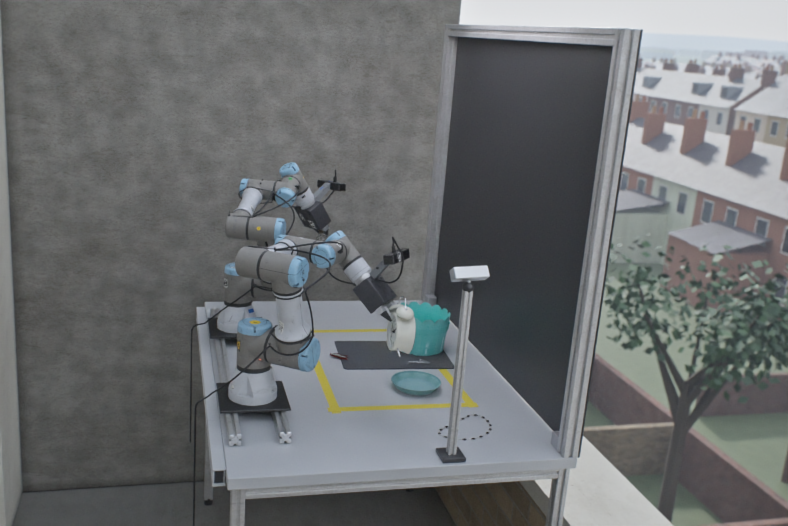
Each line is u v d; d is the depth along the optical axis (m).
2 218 2.816
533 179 2.369
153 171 3.032
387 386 2.448
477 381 2.534
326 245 2.180
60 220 2.998
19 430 3.164
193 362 3.267
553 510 2.147
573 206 2.136
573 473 2.547
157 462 3.343
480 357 2.729
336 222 3.257
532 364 2.371
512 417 2.308
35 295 3.047
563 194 2.190
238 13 2.957
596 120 2.023
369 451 2.059
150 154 3.013
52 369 3.136
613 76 1.876
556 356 2.225
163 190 3.059
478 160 2.788
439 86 3.212
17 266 3.004
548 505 2.173
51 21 2.815
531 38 2.291
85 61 2.875
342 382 2.451
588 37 1.999
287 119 3.101
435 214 3.160
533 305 2.366
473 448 2.115
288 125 3.108
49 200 2.970
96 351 3.159
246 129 3.074
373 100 3.162
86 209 3.010
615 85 1.860
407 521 3.244
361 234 3.296
